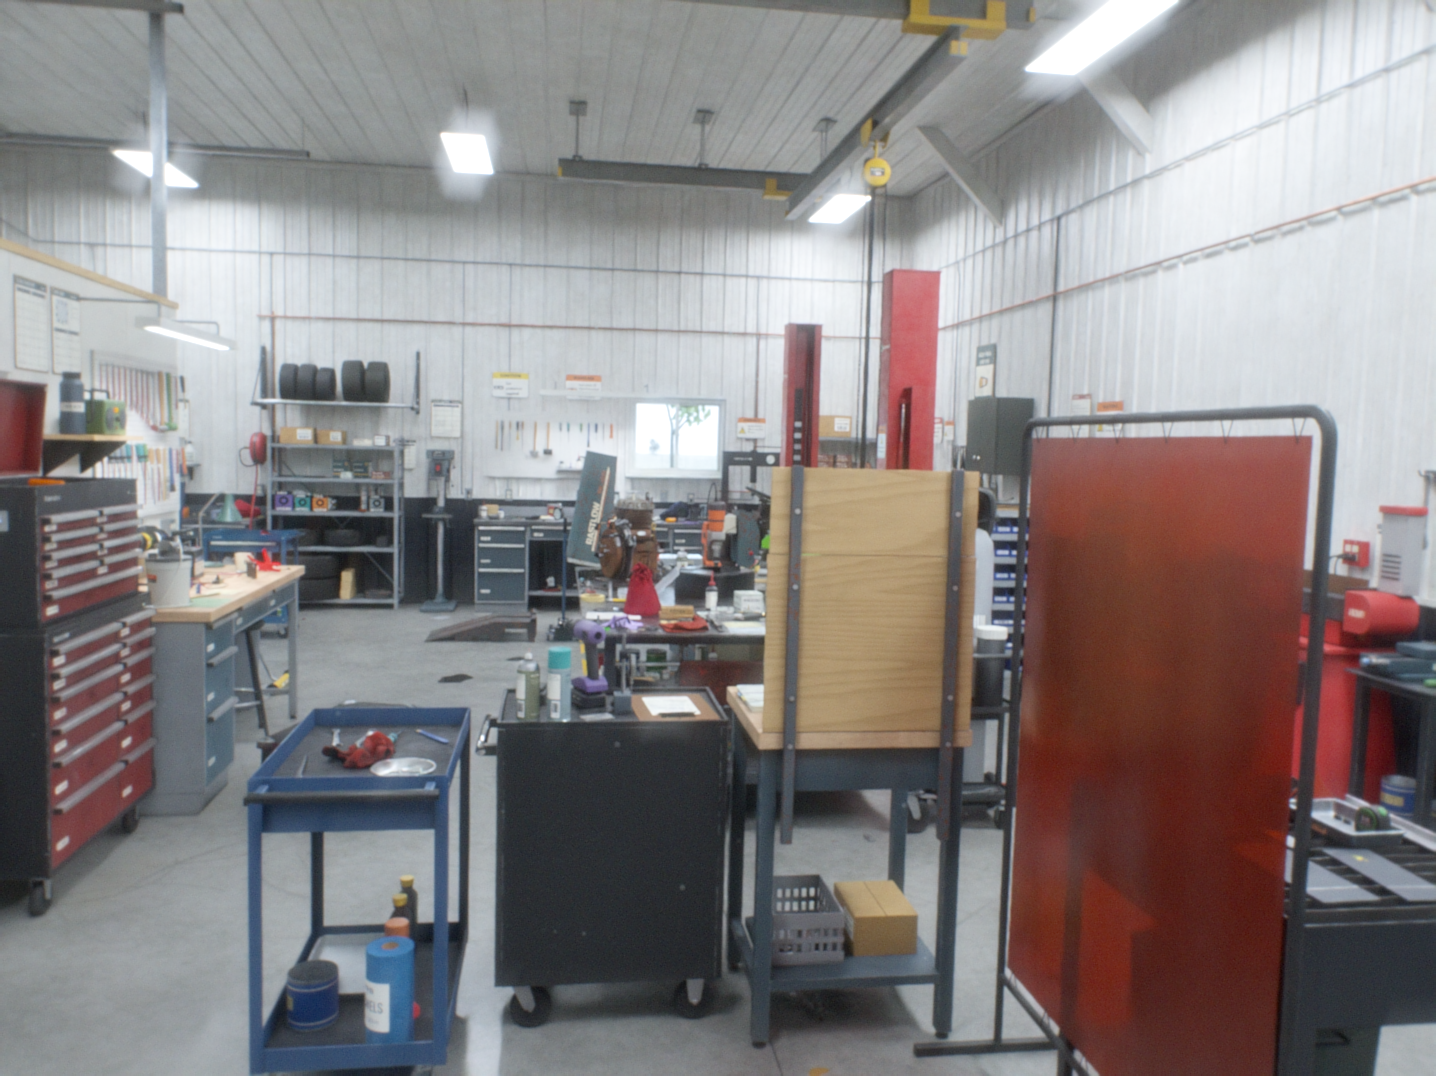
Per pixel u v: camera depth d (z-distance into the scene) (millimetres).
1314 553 1840
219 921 3841
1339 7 5327
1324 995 2016
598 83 8313
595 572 6441
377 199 10987
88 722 4083
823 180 7915
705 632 4621
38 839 3776
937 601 3058
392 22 7207
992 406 8679
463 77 8264
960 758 3132
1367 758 4609
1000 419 8614
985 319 9700
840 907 3249
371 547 10859
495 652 8842
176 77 8397
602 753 3108
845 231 11669
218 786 5190
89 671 4085
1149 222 7019
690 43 7442
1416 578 4411
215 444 10957
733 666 4648
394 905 3176
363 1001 3040
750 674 4663
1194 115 6536
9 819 3756
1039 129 8660
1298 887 1874
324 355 11031
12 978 3406
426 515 10724
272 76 8359
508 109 9024
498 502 11388
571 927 3135
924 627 3059
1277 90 5780
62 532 3920
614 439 11465
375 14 7079
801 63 7763
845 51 7514
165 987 3376
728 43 7423
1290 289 5653
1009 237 9122
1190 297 6549
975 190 9309
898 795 3617
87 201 10618
